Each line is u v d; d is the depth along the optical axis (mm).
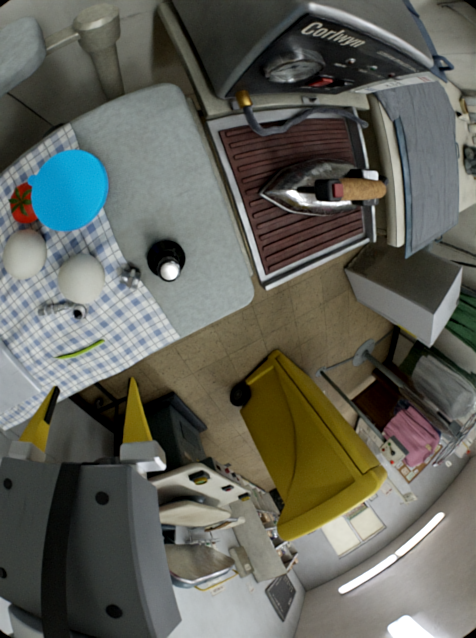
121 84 194
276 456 1269
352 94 250
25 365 285
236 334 1580
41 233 216
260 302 1522
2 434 532
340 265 1632
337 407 2973
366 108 275
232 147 273
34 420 93
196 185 274
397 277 1264
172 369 1526
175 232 298
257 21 64
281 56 101
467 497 1484
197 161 257
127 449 88
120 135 199
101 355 342
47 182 135
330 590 1711
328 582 2157
